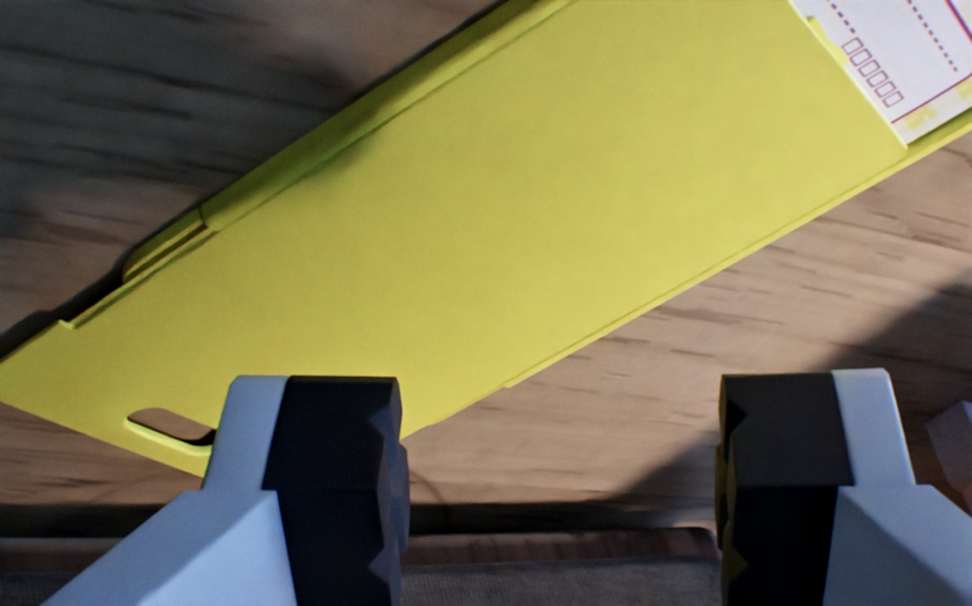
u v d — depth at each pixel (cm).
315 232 16.8
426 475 23.0
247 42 14.4
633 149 17.0
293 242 16.9
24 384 17.9
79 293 17.1
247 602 12.6
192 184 16.0
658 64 15.8
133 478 20.9
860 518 12.0
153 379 18.5
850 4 15.9
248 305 17.7
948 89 17.7
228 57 14.5
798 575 12.8
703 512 26.9
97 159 15.3
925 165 19.2
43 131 14.7
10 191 15.3
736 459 12.5
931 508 11.9
